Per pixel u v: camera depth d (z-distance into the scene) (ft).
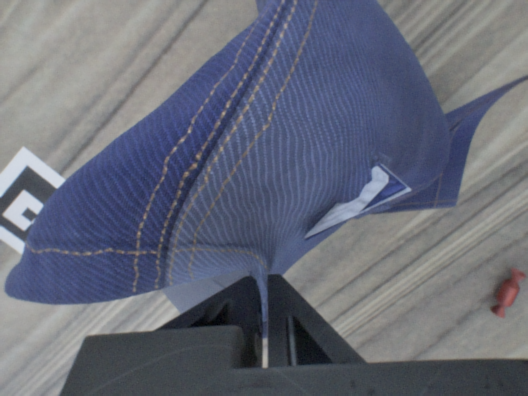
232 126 0.311
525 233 1.053
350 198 0.379
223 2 0.883
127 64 0.932
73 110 0.972
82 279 0.356
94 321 1.179
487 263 1.086
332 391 0.216
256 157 0.327
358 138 0.367
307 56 0.339
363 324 1.162
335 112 0.350
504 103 0.943
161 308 1.160
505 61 0.912
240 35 0.355
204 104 0.313
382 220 1.051
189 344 0.247
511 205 1.028
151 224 0.334
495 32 0.893
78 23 0.906
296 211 0.377
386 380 0.218
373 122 0.381
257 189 0.341
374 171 0.384
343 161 0.361
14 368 1.240
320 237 0.443
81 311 1.168
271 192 0.349
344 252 1.085
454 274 1.100
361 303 1.139
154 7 0.890
